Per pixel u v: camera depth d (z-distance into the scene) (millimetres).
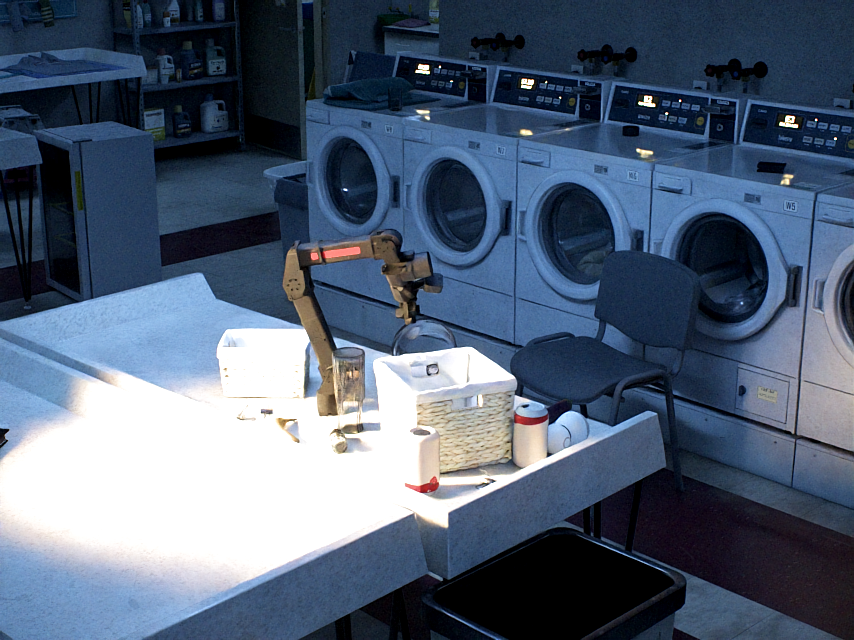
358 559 2725
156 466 3245
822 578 4449
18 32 9960
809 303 4857
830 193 4746
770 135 5481
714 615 4232
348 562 2707
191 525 2954
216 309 4394
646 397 5510
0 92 9123
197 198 9570
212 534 2914
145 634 2383
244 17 11083
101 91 10526
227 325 4240
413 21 11617
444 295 6236
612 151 5455
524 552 3032
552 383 4882
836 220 4666
